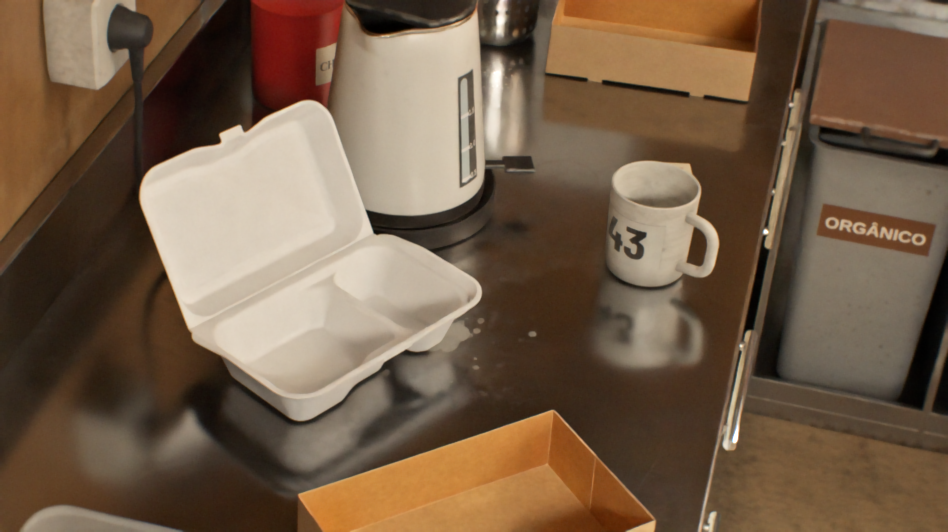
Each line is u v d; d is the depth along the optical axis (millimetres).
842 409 2836
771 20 2054
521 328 1544
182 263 1469
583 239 1662
